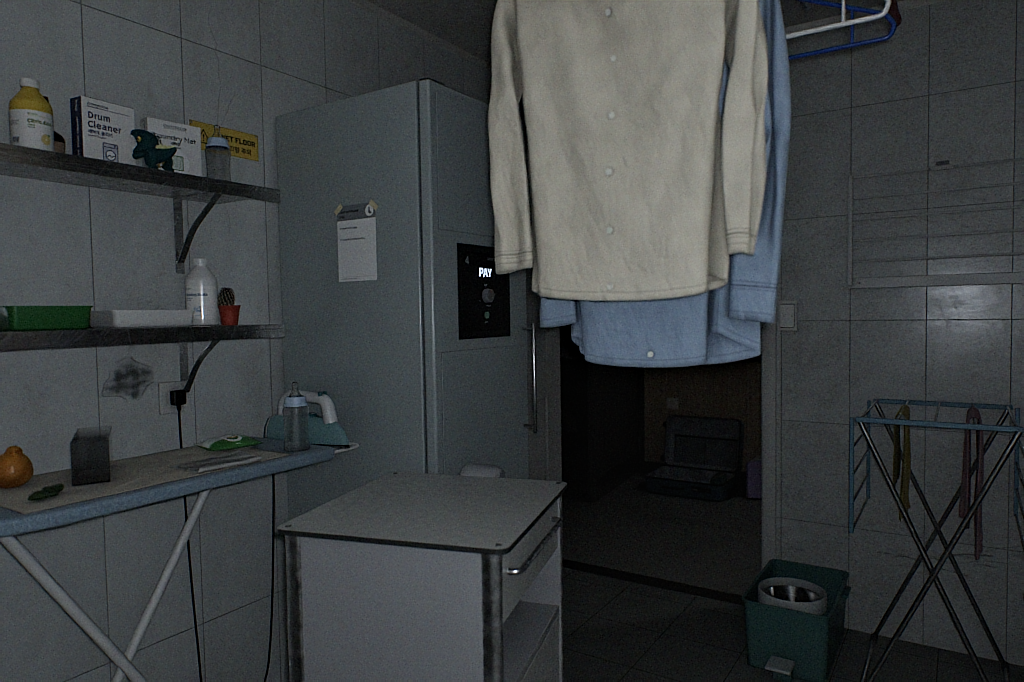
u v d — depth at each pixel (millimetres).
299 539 1212
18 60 1526
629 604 2928
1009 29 2314
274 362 2103
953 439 2456
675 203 993
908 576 2512
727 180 953
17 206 1527
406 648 1162
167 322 1609
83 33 1638
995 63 2339
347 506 1347
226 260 1962
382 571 1169
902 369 2532
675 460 5088
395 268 1823
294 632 1220
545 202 1110
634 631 2681
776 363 2774
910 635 2559
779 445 2782
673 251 999
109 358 1696
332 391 1977
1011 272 2323
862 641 2571
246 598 2029
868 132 2557
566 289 1101
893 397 2553
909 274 2506
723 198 960
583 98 1065
